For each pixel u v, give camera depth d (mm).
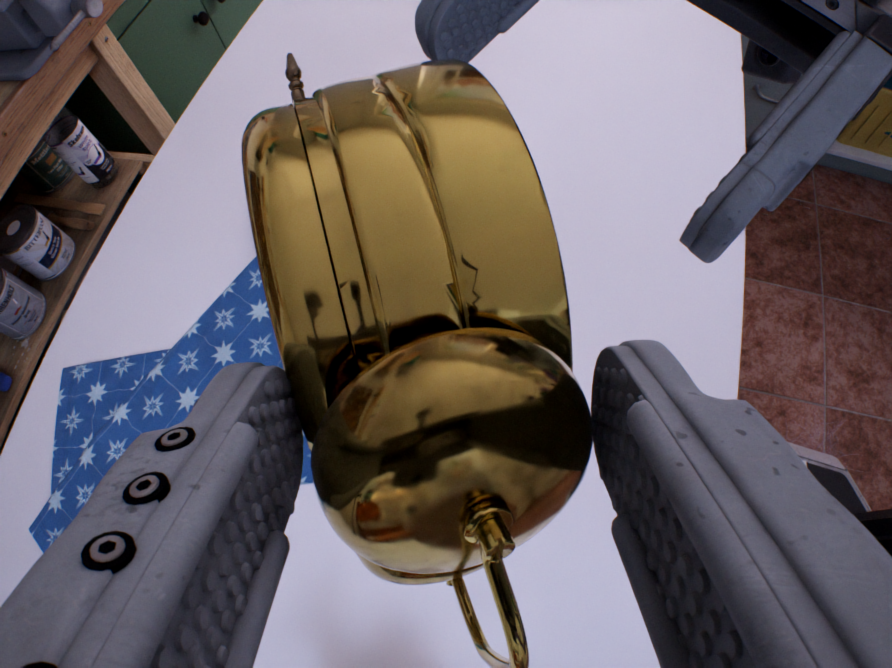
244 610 66
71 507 473
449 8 140
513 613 80
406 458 73
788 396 1183
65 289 884
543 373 79
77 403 519
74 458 495
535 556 429
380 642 412
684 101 609
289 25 735
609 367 88
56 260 872
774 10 143
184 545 51
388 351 92
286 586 435
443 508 77
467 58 164
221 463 63
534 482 82
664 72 631
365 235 90
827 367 1199
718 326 493
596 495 444
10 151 615
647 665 386
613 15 684
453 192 92
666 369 76
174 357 527
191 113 678
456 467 74
